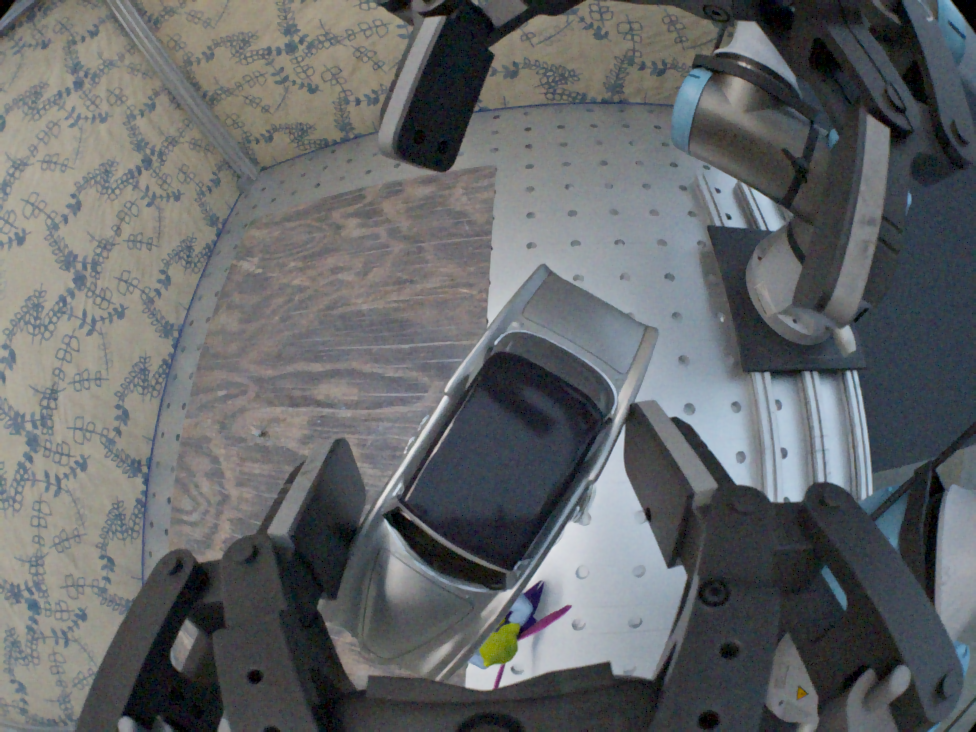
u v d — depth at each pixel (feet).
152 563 1.350
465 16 0.214
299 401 1.455
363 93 1.756
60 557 0.827
